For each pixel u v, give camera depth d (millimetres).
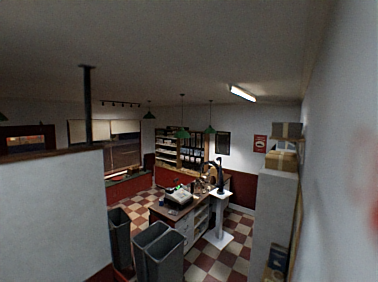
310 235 557
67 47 821
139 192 4957
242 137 3806
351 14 252
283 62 1027
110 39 756
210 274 2302
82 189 1166
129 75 1454
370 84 185
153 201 4440
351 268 180
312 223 551
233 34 704
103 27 646
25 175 879
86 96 1168
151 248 1804
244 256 2624
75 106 3689
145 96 2961
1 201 788
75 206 1129
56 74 1349
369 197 161
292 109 3125
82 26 628
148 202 4379
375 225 139
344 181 253
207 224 3240
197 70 1288
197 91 2336
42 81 1591
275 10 520
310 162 805
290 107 3144
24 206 879
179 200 2483
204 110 4372
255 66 1141
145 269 1818
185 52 927
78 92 2414
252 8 519
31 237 909
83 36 713
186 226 2509
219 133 4155
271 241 1500
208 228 3339
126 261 2264
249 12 542
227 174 4085
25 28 599
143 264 1802
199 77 1515
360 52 219
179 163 4897
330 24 443
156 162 5415
